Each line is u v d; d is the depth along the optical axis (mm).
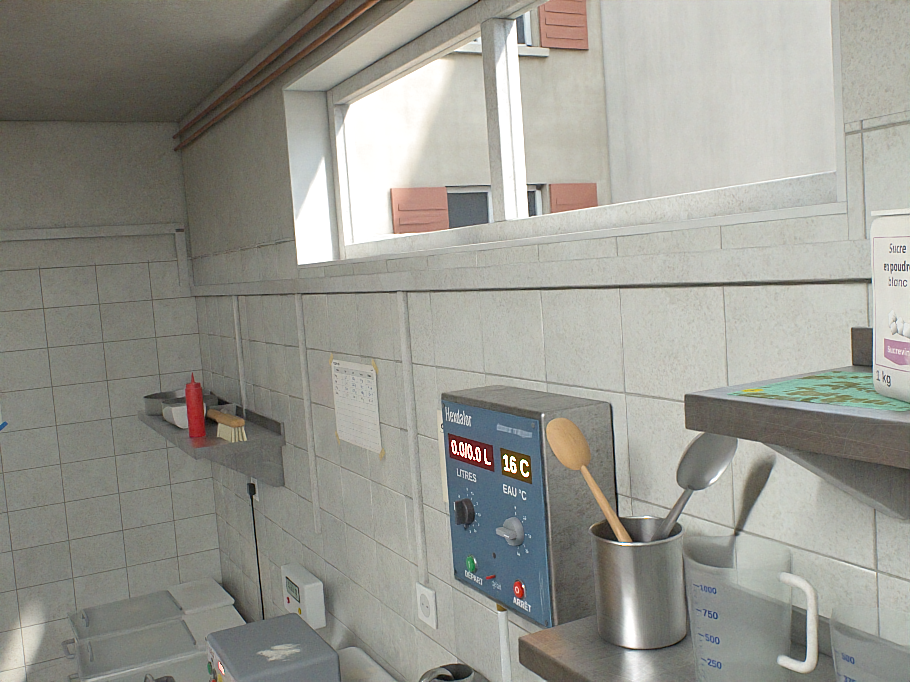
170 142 3708
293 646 1982
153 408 3470
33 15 2170
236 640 2038
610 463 1333
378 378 2116
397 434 2052
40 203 3494
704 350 1155
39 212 3494
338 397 2362
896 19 876
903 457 646
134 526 3703
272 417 2938
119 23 2286
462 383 1748
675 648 1063
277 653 1949
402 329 1934
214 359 3584
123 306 3650
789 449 809
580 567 1316
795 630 1052
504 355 1596
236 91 2920
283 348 2754
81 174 3557
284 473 2882
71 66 2682
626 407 1310
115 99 3188
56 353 3542
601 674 1011
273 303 2800
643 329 1256
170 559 3775
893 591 944
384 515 2170
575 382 1413
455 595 1870
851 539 984
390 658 2231
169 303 3732
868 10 901
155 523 3741
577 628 1141
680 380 1200
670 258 1166
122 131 3621
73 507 3593
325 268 2356
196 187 3555
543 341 1483
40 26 2263
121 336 3650
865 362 932
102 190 3595
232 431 2759
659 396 1241
